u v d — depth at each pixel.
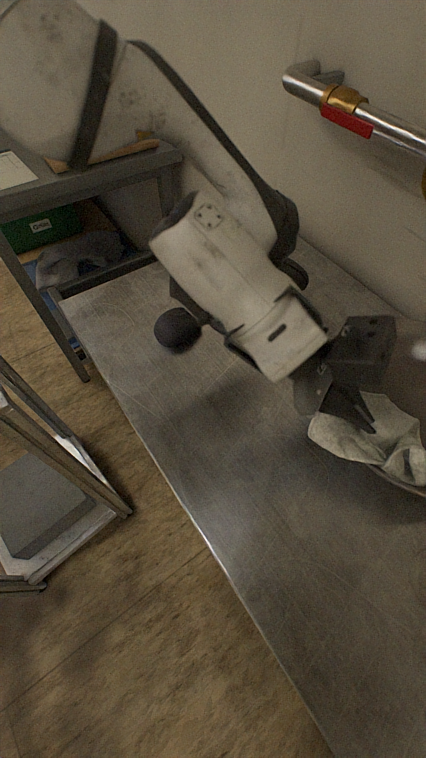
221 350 0.584
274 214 0.369
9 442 1.383
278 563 0.407
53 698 0.970
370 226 0.628
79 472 0.771
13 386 0.924
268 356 0.295
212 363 0.568
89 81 0.247
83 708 0.960
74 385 1.544
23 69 0.228
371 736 0.329
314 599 0.388
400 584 0.400
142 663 1.017
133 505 1.266
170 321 0.562
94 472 1.192
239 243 0.294
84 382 1.552
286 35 0.583
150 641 1.046
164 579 1.138
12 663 1.008
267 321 0.314
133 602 1.099
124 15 0.936
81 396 1.514
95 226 1.923
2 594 0.903
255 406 0.526
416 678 0.354
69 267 1.634
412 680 0.353
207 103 0.831
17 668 1.002
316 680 0.350
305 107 0.618
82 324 0.605
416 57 0.451
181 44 0.806
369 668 0.357
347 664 0.358
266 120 0.706
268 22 0.598
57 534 1.053
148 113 0.281
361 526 0.434
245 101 0.728
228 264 0.292
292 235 0.378
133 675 1.002
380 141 0.539
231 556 0.410
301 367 0.349
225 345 0.329
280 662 0.357
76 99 0.248
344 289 0.682
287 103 0.645
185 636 1.056
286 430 0.505
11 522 0.991
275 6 0.574
